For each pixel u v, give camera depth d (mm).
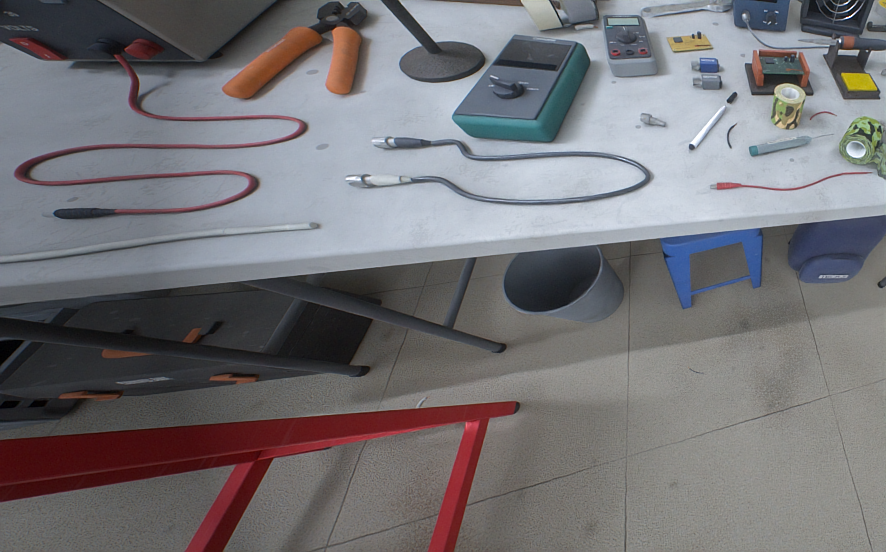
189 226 269
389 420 497
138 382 616
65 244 248
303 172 311
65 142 290
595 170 369
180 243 261
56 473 252
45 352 600
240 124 328
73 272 240
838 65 581
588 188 354
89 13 300
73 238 251
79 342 446
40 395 590
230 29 377
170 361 621
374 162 329
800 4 706
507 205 327
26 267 237
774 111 448
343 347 782
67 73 328
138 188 279
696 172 393
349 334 796
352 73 381
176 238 259
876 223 822
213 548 538
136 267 248
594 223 332
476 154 355
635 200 356
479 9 503
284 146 323
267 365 626
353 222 293
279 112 343
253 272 277
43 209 259
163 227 266
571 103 417
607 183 362
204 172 292
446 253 312
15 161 275
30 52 313
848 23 640
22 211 256
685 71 502
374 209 303
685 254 683
